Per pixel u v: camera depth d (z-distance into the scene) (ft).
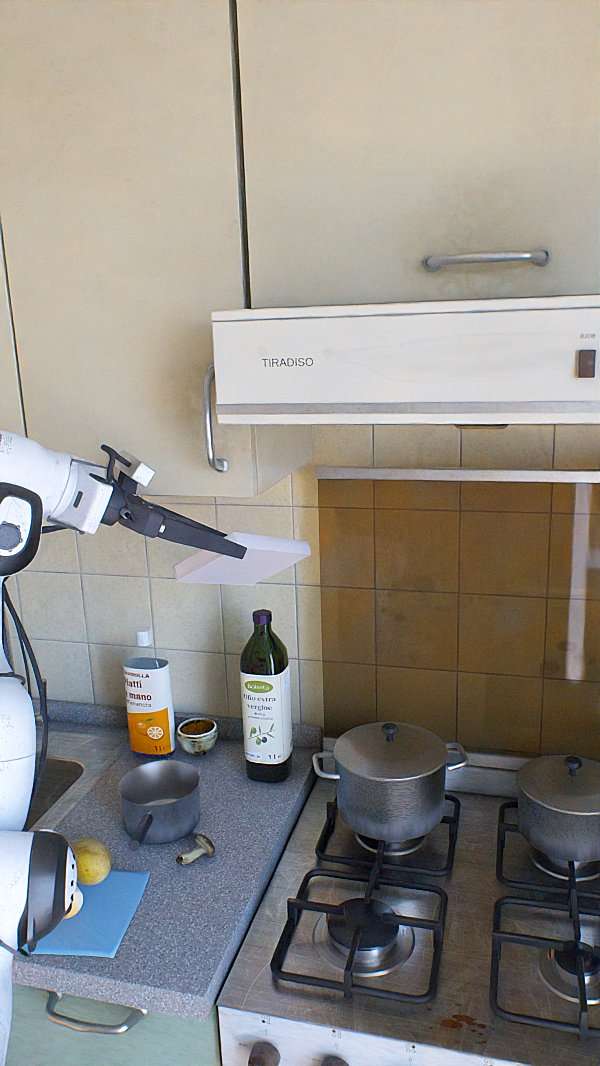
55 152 3.472
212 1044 3.445
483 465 4.446
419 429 4.486
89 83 3.360
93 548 5.226
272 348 2.976
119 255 3.515
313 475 4.714
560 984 3.325
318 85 3.133
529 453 4.366
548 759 4.188
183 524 3.525
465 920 3.713
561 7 2.862
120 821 4.386
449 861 4.034
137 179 3.410
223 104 3.243
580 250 3.043
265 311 2.948
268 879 4.047
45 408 3.799
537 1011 3.214
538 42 2.907
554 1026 3.089
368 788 4.011
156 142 3.350
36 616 5.479
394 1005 3.266
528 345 2.744
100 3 3.267
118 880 3.903
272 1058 3.226
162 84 3.284
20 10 3.357
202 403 3.590
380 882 3.922
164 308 3.524
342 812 4.212
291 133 3.204
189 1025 3.452
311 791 4.779
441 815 4.195
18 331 3.734
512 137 3.006
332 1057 3.198
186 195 3.374
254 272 3.382
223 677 5.220
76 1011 3.606
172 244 3.442
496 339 2.766
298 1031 3.245
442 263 3.062
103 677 5.463
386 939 3.508
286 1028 3.257
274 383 3.008
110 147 3.405
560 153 2.978
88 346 3.662
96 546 5.216
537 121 2.971
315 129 3.177
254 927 3.715
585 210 3.005
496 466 4.429
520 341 2.748
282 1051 3.294
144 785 4.493
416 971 3.432
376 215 3.199
